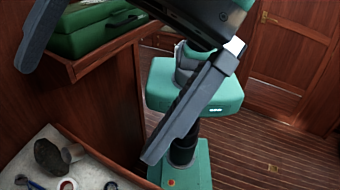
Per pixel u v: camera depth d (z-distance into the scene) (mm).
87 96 603
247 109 1802
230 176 1211
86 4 330
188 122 93
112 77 711
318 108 1323
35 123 408
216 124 1627
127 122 967
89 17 303
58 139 415
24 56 85
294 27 1063
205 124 1624
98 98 668
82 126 621
